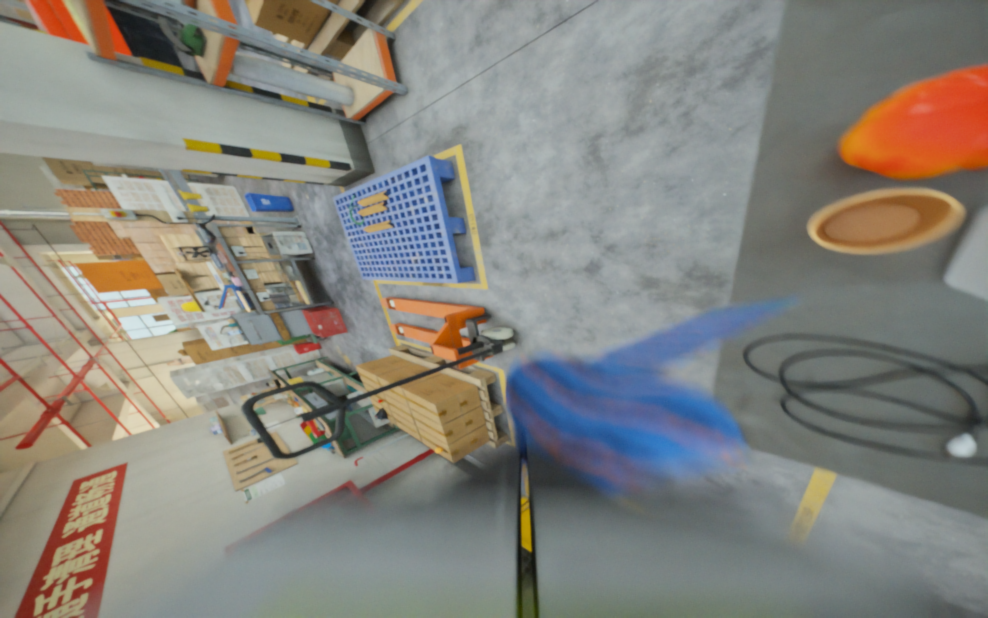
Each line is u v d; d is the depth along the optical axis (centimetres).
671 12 80.4
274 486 286.1
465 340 199.7
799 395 37.0
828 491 105.3
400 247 195.2
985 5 20.5
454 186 157.6
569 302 142.0
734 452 10.1
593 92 99.7
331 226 277.1
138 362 871.0
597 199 113.5
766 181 30.9
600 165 107.8
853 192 27.6
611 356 20.2
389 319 282.2
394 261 203.3
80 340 717.5
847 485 100.9
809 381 35.8
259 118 153.2
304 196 287.5
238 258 299.3
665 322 116.8
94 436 584.2
